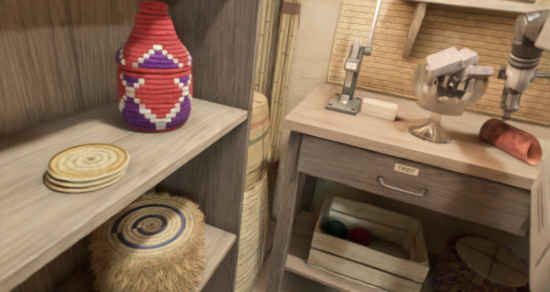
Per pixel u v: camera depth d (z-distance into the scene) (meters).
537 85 1.107
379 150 0.859
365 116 1.026
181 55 0.574
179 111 0.601
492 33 1.101
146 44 0.544
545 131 1.101
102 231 0.696
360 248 1.129
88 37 0.637
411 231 1.325
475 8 1.026
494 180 0.781
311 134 0.914
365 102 1.027
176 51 0.567
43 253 0.327
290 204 1.051
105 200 0.408
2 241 0.330
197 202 0.944
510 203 0.790
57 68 0.592
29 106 0.560
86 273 0.757
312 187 1.497
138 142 0.562
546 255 0.283
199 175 0.904
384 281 1.146
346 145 0.892
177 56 0.565
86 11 0.619
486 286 1.041
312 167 0.955
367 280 1.169
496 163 0.803
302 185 1.601
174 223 0.745
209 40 0.745
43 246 0.330
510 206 0.793
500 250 1.181
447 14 1.129
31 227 0.352
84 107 0.669
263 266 1.438
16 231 0.344
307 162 0.955
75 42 0.613
